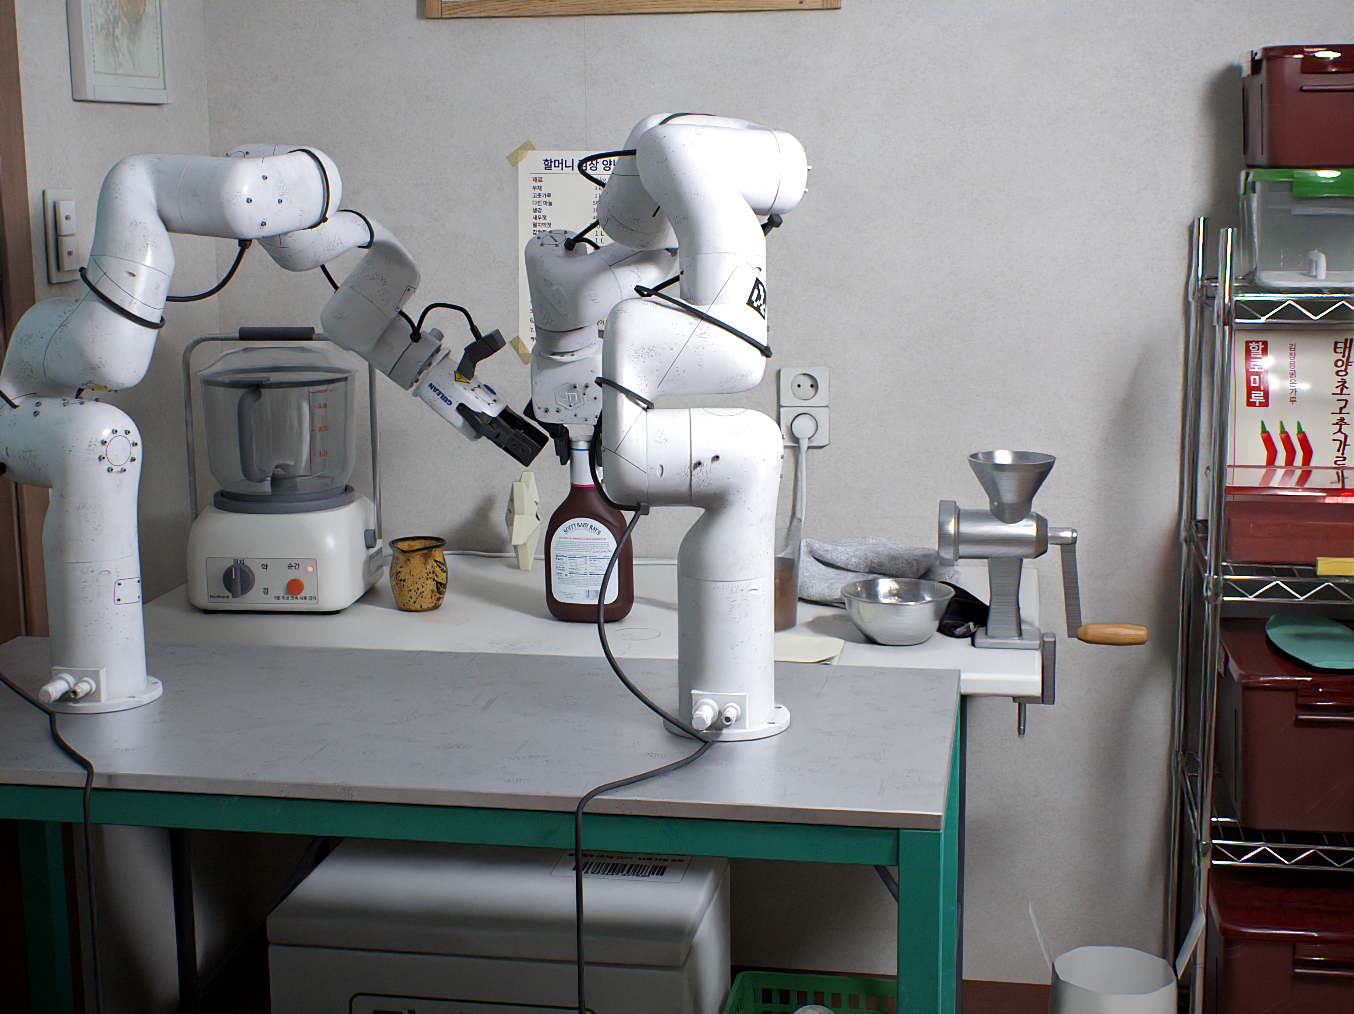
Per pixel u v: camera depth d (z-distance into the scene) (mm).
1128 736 2848
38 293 2430
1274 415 2618
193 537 2562
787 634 2382
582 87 2816
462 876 2694
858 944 2980
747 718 1880
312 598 2544
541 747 1862
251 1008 3060
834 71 2749
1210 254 2704
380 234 2320
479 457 2945
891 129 2750
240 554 2544
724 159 1911
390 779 1771
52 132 2456
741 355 1851
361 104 2878
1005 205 2741
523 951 2504
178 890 2523
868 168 2765
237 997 3101
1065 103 2702
